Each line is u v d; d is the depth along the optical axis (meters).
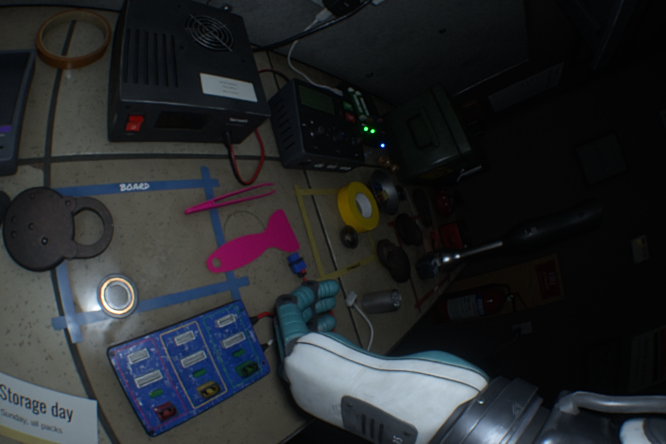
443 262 0.615
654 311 0.698
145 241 0.201
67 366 0.121
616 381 0.790
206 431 0.177
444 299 1.402
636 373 0.720
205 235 0.246
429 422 0.089
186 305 0.211
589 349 0.939
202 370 0.184
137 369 0.152
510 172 1.230
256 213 0.298
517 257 1.246
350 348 0.130
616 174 0.845
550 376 1.104
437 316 1.381
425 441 0.090
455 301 1.337
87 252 0.154
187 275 0.221
